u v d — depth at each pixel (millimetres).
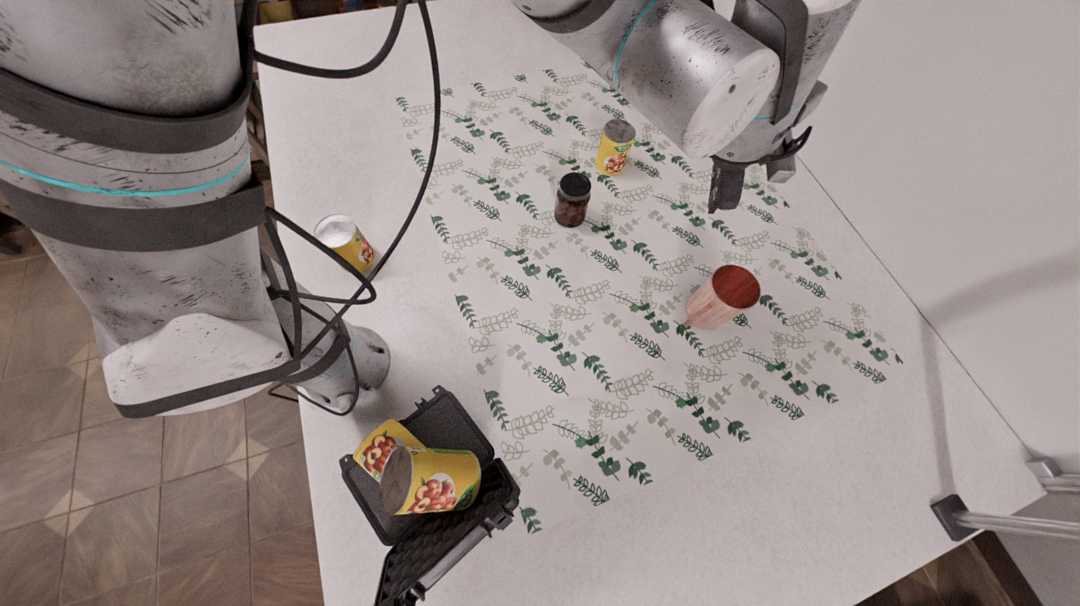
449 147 910
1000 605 1327
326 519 596
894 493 666
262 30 1032
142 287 222
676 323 767
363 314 733
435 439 587
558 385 702
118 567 1211
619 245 832
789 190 927
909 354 774
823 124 889
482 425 667
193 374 291
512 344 728
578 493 633
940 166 709
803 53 316
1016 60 583
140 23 136
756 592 595
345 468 560
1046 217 602
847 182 877
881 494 664
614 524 619
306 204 822
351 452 636
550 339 736
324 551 580
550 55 1068
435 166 885
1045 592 1233
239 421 1403
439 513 529
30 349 1455
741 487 654
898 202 792
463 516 478
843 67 813
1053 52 547
